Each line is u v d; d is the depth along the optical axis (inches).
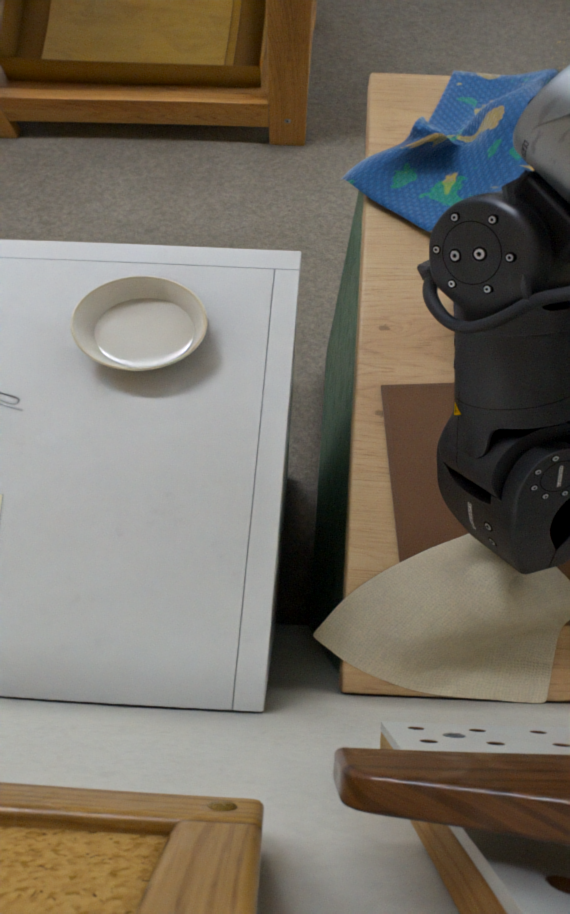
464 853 6.05
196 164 66.72
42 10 64.74
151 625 16.10
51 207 65.11
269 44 54.24
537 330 12.46
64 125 68.39
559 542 15.87
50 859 5.81
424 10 73.47
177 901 4.80
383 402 21.50
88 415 17.79
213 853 5.64
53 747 11.40
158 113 63.34
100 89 62.00
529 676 18.99
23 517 16.92
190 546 16.69
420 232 23.67
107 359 17.81
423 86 25.84
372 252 23.42
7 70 61.17
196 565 16.55
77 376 18.14
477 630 17.55
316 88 69.94
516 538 14.93
